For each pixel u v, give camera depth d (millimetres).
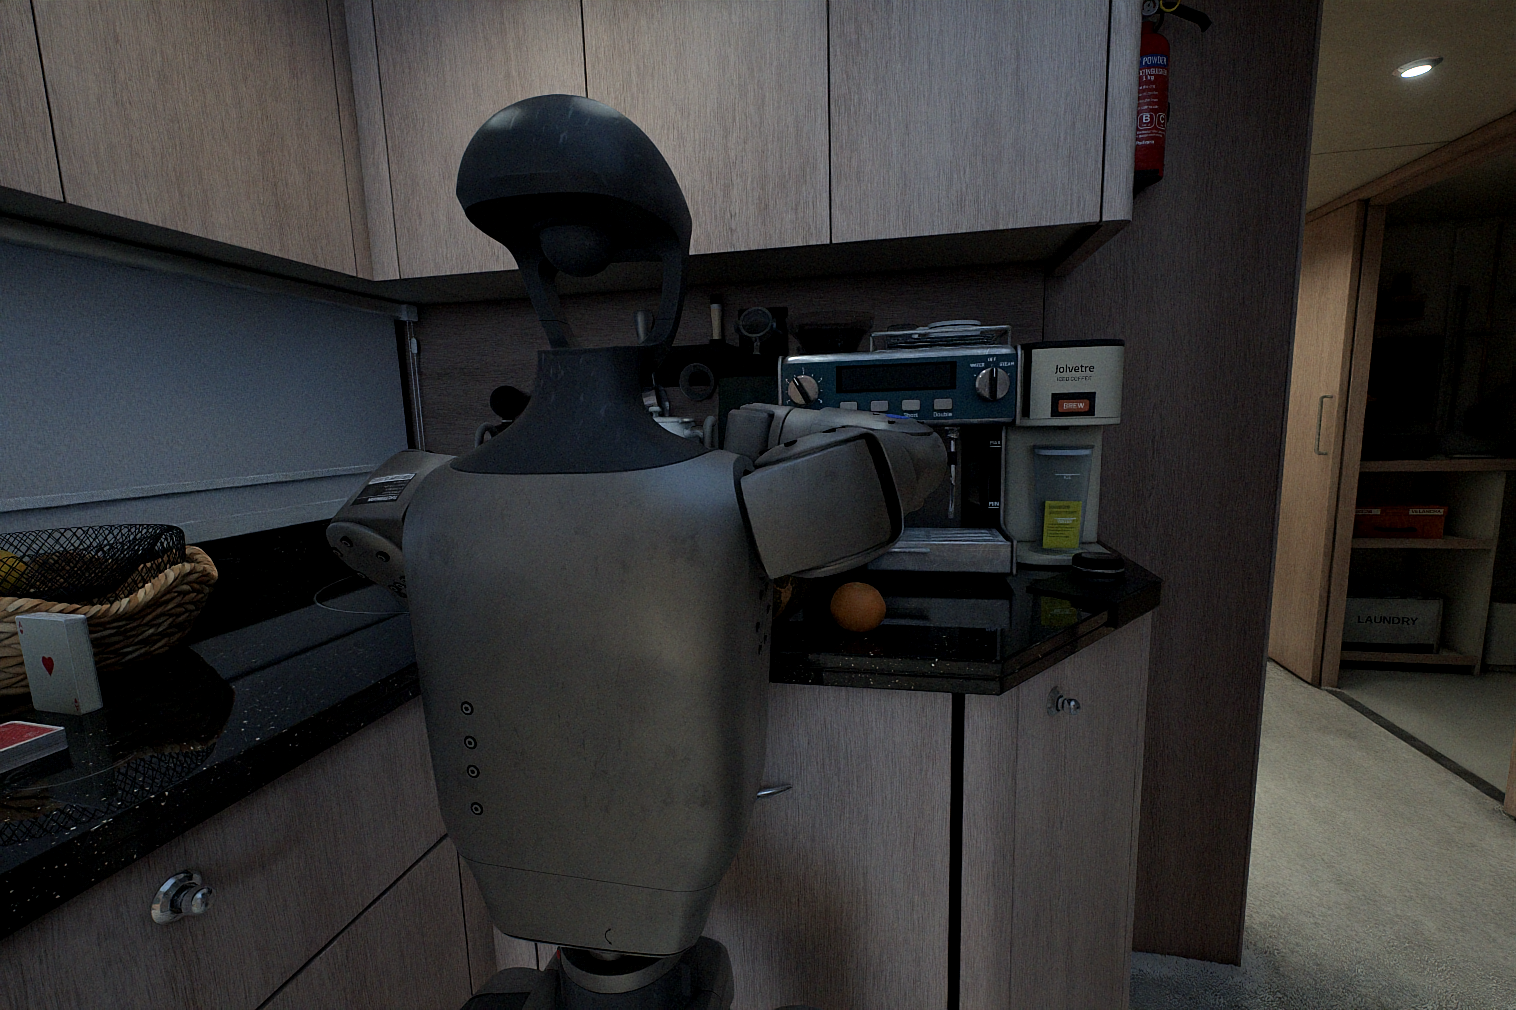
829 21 916
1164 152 1111
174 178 810
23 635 592
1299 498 2763
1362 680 2735
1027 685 720
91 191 727
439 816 756
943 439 1062
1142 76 1083
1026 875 761
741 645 351
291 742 555
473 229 1067
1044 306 1224
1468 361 2917
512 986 519
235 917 524
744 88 951
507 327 1428
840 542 361
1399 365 2921
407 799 707
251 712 585
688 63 962
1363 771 2062
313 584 1066
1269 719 2419
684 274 408
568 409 359
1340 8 1308
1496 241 2807
